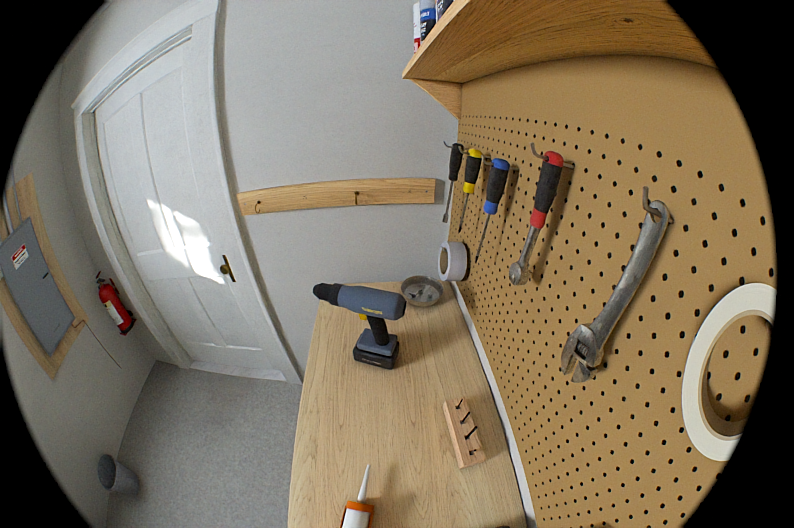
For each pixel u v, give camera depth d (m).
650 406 0.108
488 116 0.437
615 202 0.175
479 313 0.597
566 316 0.274
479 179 0.544
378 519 0.311
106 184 0.658
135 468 0.613
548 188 0.241
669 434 0.069
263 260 0.956
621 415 0.144
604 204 0.192
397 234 0.927
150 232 0.894
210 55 0.434
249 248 0.918
